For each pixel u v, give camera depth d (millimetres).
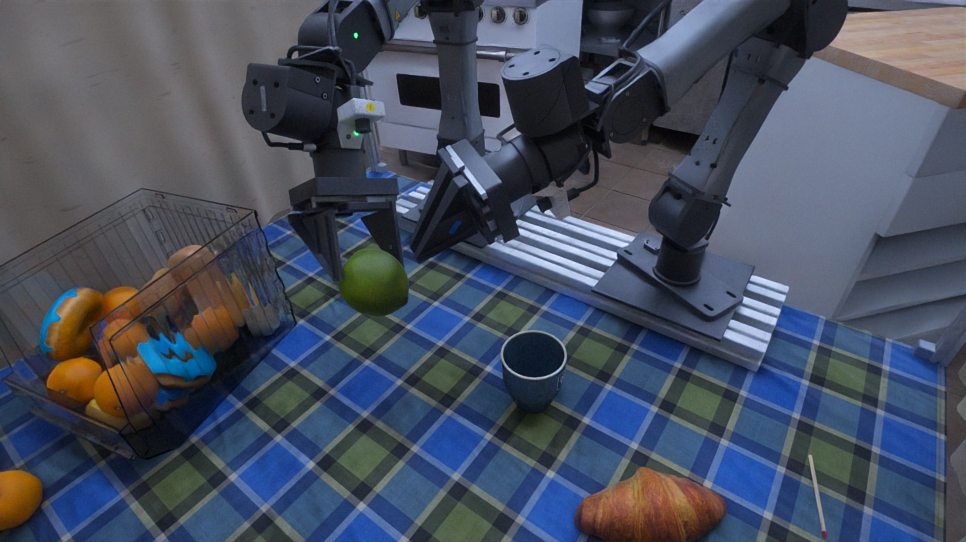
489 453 576
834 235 1282
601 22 3028
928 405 602
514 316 759
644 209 2385
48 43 642
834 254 1292
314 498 540
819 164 1292
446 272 853
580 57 3501
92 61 694
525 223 892
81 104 695
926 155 1019
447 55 737
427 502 532
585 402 628
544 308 771
